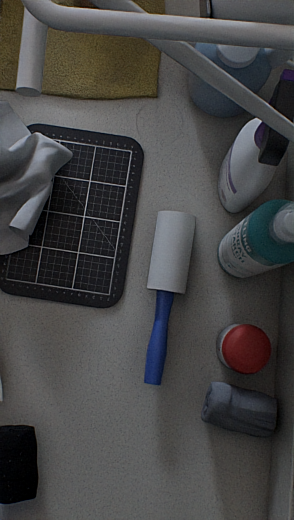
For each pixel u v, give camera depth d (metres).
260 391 0.725
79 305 0.735
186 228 0.700
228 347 0.672
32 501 0.709
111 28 0.146
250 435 0.719
